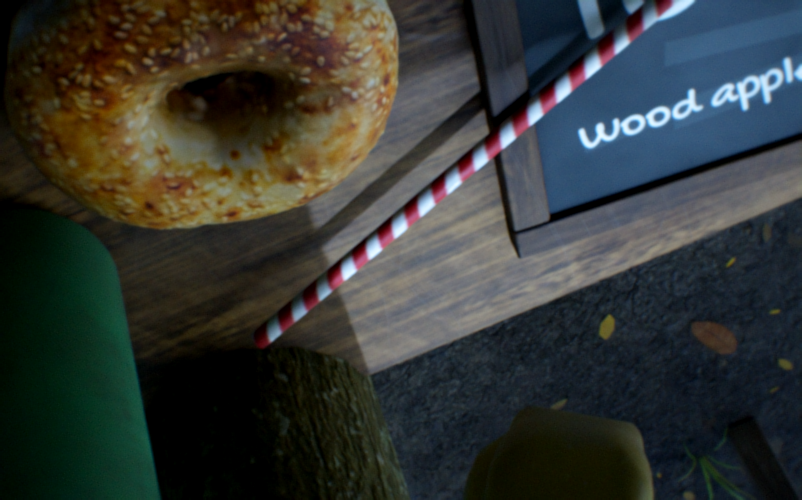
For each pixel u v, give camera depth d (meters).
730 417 2.085
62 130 0.314
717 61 0.380
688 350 1.944
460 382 1.863
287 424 0.400
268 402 0.405
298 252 0.399
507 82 0.363
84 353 0.326
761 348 1.986
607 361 1.913
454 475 2.003
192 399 0.413
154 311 0.400
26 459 0.291
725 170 0.406
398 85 0.367
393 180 0.389
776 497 1.990
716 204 0.430
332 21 0.308
